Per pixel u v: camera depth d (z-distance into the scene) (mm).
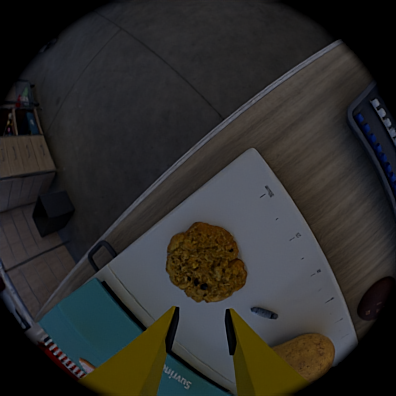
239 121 205
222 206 167
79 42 1268
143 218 269
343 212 184
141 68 1138
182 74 1068
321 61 153
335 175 181
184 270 178
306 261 152
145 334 62
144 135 1230
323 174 186
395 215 135
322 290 150
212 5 864
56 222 1453
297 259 154
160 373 51
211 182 166
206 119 1088
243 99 997
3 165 934
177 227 184
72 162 1505
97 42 1203
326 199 190
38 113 1630
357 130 138
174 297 204
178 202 247
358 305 189
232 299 182
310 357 112
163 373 180
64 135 1494
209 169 227
